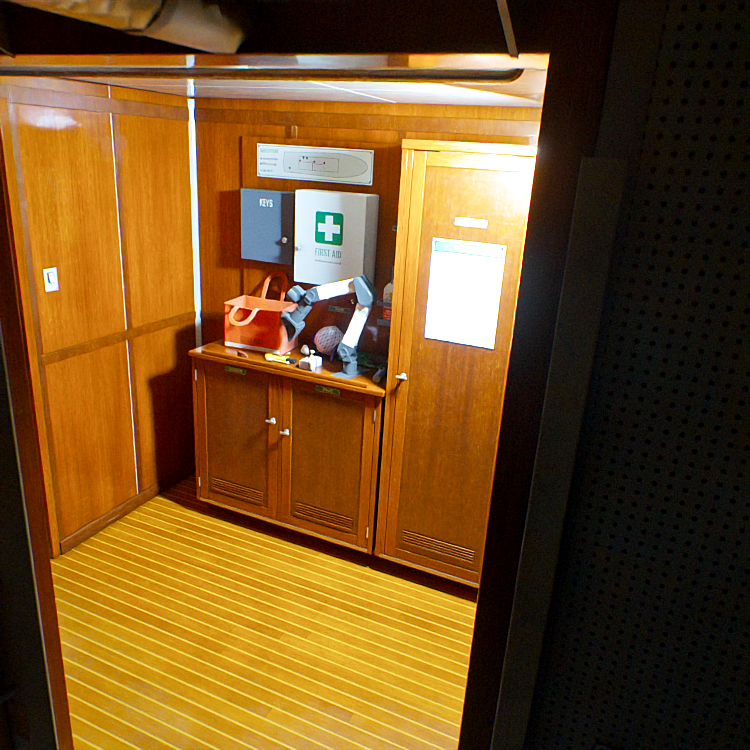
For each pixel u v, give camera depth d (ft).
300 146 9.918
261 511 10.450
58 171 8.549
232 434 10.273
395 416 8.922
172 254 10.850
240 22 1.690
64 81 8.385
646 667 1.805
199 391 10.283
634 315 1.562
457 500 8.908
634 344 1.580
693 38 1.361
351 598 9.225
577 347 1.539
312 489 9.911
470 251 7.856
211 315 11.599
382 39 1.608
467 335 8.171
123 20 1.418
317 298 9.129
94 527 10.298
